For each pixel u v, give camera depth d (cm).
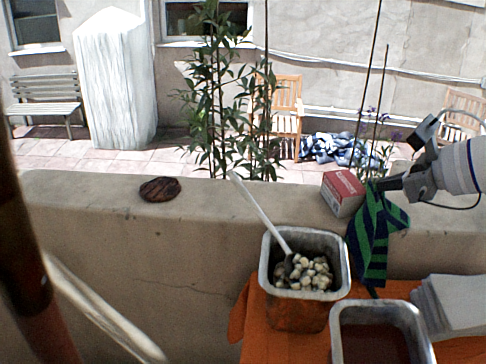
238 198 81.7
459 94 421.4
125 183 85.4
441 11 377.7
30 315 26.5
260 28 414.0
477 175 53.9
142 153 441.9
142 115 426.7
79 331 110.7
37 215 80.0
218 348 107.6
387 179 70.5
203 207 78.7
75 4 403.2
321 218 76.7
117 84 394.5
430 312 63.3
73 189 82.8
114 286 92.9
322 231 70.3
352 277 83.3
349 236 74.0
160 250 82.7
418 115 460.6
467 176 55.3
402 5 380.6
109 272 89.5
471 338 65.0
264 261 63.6
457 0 365.6
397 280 78.7
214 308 94.3
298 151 421.1
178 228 78.0
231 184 86.1
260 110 477.3
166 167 416.9
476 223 75.9
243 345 65.8
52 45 443.5
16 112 451.2
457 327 54.0
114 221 78.6
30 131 492.6
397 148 471.5
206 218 76.2
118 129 429.7
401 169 93.8
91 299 98.1
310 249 72.4
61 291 97.7
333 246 69.8
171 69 451.1
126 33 359.1
